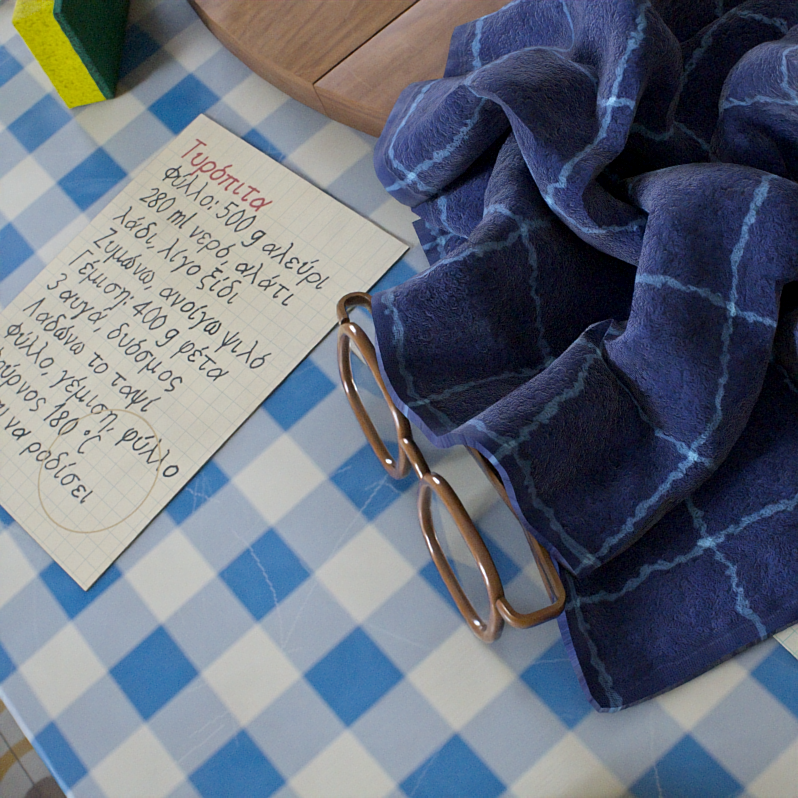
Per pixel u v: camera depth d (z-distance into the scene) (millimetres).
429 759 430
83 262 560
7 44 640
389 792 428
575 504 432
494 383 458
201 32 611
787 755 406
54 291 556
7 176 596
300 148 563
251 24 573
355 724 441
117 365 530
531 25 509
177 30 615
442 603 454
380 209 538
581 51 477
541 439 420
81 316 546
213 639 467
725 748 411
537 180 454
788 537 431
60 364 537
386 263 524
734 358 428
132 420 516
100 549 492
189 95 593
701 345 425
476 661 442
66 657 476
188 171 570
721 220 431
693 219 430
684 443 433
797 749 406
